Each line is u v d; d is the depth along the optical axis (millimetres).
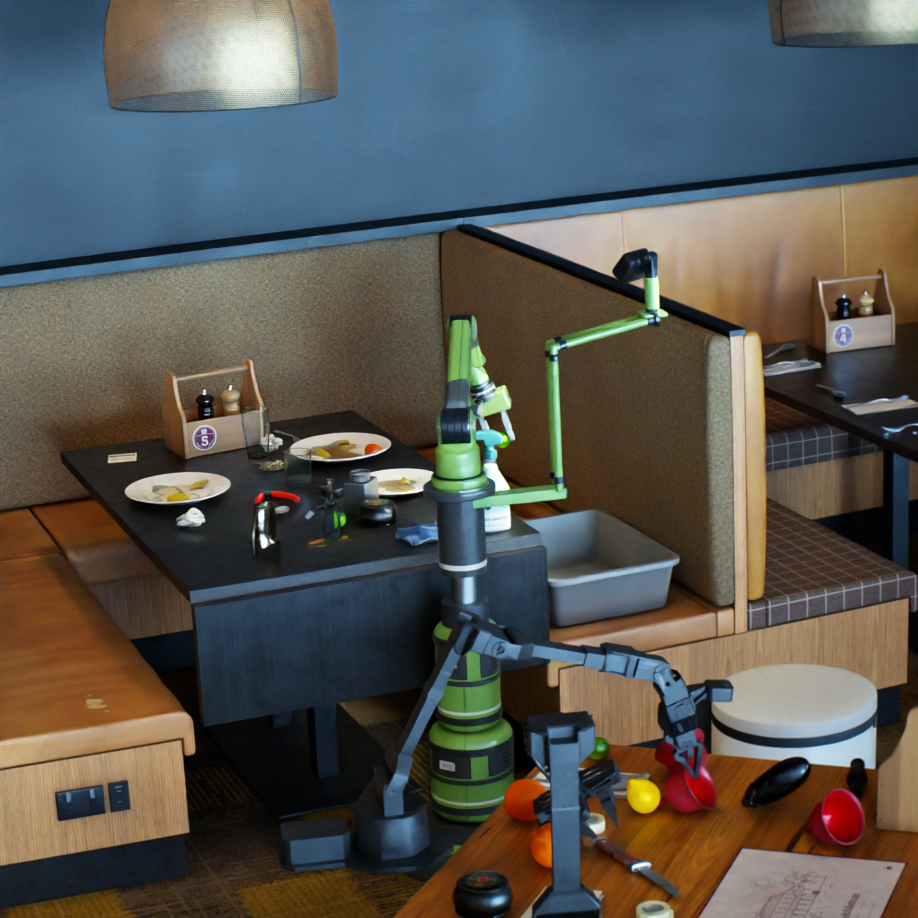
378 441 6559
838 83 7942
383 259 7475
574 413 6619
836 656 6041
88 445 7314
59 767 5480
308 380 7478
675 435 5989
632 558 6161
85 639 6095
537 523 6343
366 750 6316
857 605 6024
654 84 7742
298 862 3947
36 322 7194
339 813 5939
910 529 7745
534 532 5699
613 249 7693
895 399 6614
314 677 5561
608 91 7700
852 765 4078
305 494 6175
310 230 7453
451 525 5415
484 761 5494
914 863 3728
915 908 3569
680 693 3968
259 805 6028
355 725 6500
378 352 7525
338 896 5464
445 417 5382
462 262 7330
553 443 5430
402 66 7481
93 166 7261
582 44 7641
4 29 7099
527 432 6983
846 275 7965
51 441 7277
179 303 7309
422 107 7527
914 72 8022
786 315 7926
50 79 7170
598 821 3988
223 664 5488
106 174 7278
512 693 6143
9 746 5430
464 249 7307
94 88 7214
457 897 3715
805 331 7962
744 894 3689
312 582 5546
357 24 7411
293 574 5530
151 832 5579
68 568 6698
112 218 7311
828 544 6347
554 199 7703
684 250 7765
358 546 5702
